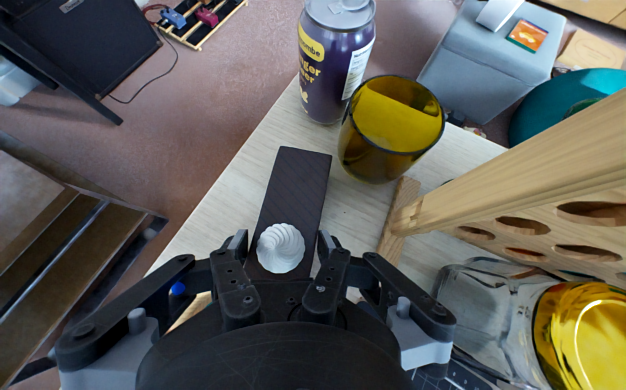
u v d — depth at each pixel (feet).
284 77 4.088
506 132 3.895
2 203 1.656
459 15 3.158
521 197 0.274
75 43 3.083
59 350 0.199
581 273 0.464
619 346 0.314
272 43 4.379
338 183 0.765
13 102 3.604
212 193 0.731
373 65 4.304
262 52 4.282
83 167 3.295
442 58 3.323
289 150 0.647
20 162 1.773
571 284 0.354
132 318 0.242
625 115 0.195
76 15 2.965
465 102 3.682
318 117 0.779
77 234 1.981
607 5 4.425
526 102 3.451
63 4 2.816
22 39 2.636
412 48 4.520
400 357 0.226
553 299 0.345
